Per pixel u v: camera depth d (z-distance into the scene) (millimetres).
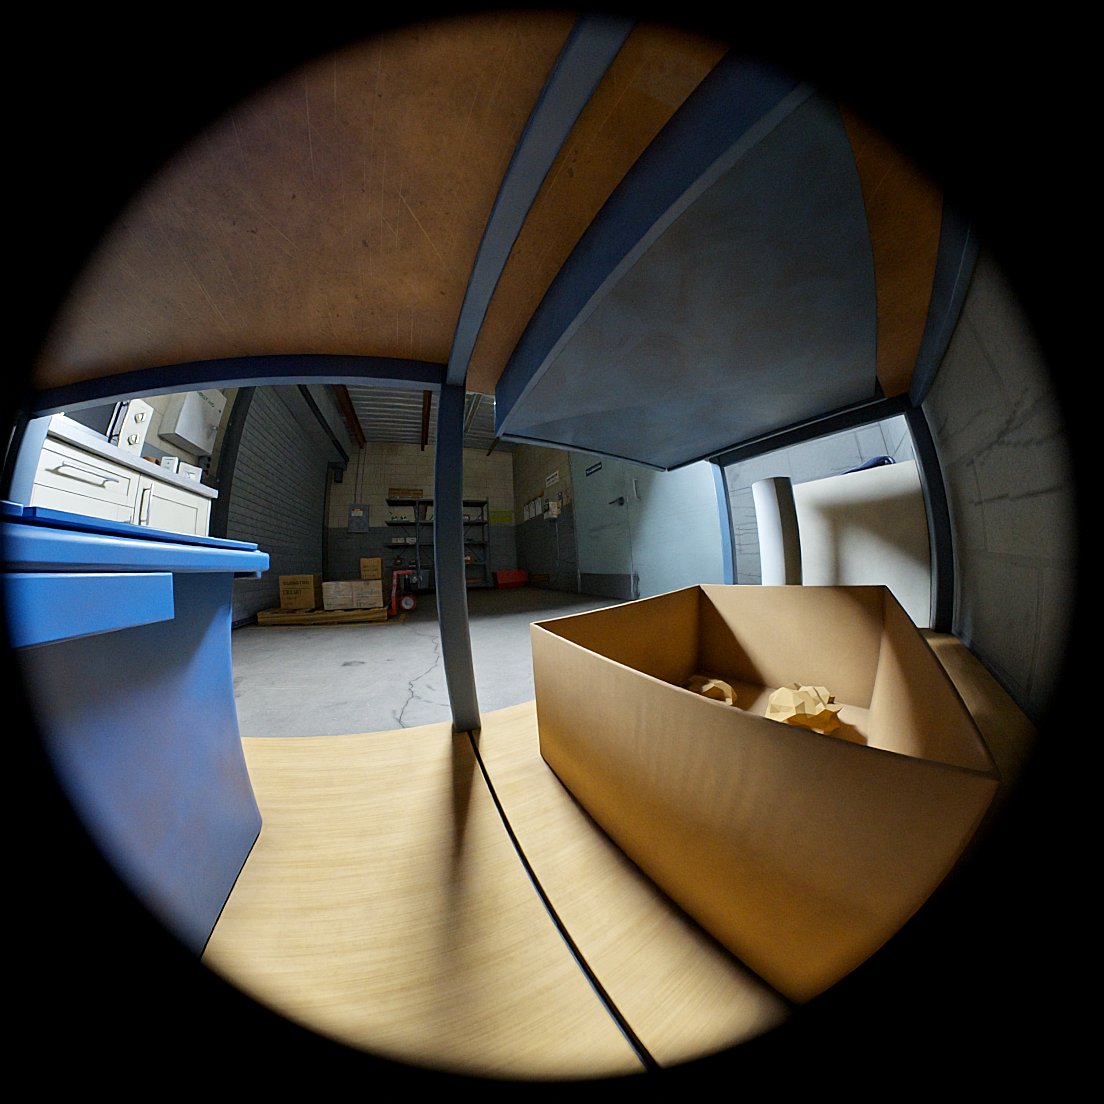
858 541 535
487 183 106
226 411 1019
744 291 138
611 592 2576
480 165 88
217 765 74
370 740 276
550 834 154
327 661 939
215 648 109
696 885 66
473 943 53
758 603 355
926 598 309
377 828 138
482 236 159
